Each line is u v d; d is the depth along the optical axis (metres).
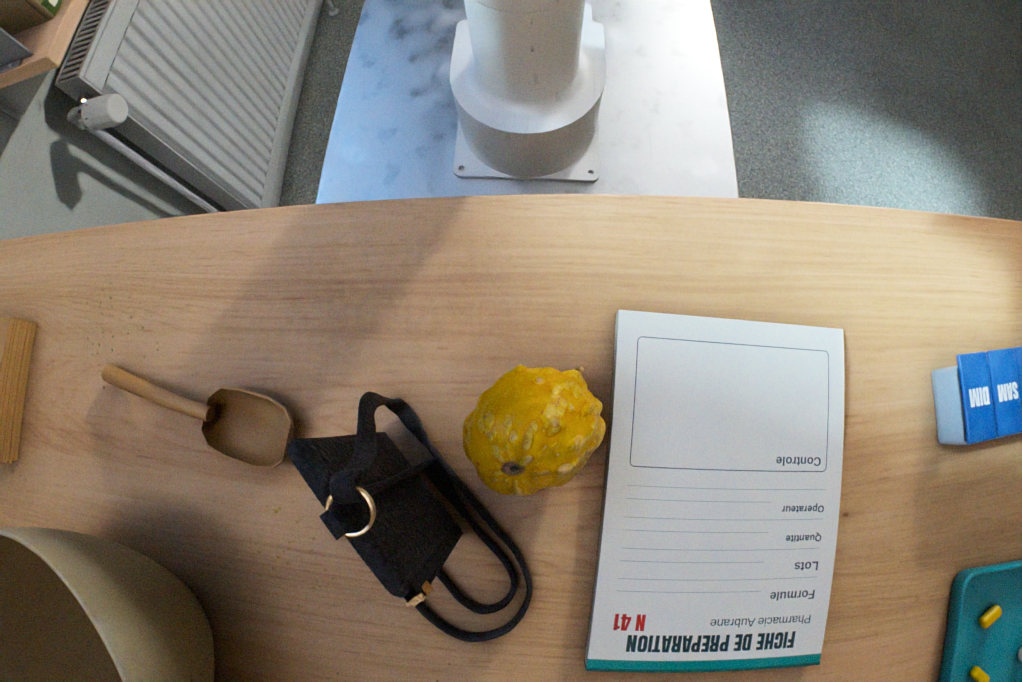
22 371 0.295
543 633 0.251
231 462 0.280
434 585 0.259
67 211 0.592
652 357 0.268
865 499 0.253
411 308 0.293
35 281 0.318
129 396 0.292
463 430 0.227
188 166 0.790
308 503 0.272
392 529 0.177
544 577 0.257
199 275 0.307
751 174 1.230
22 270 0.321
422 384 0.283
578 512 0.264
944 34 1.315
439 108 0.436
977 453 0.251
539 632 0.251
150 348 0.298
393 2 0.469
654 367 0.267
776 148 1.243
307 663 0.252
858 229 0.287
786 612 0.233
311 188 1.292
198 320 0.300
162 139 0.711
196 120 0.789
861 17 1.336
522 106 0.341
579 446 0.212
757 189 1.221
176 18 0.692
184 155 0.775
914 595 0.236
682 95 0.426
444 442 0.276
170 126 0.719
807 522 0.243
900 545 0.244
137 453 0.284
